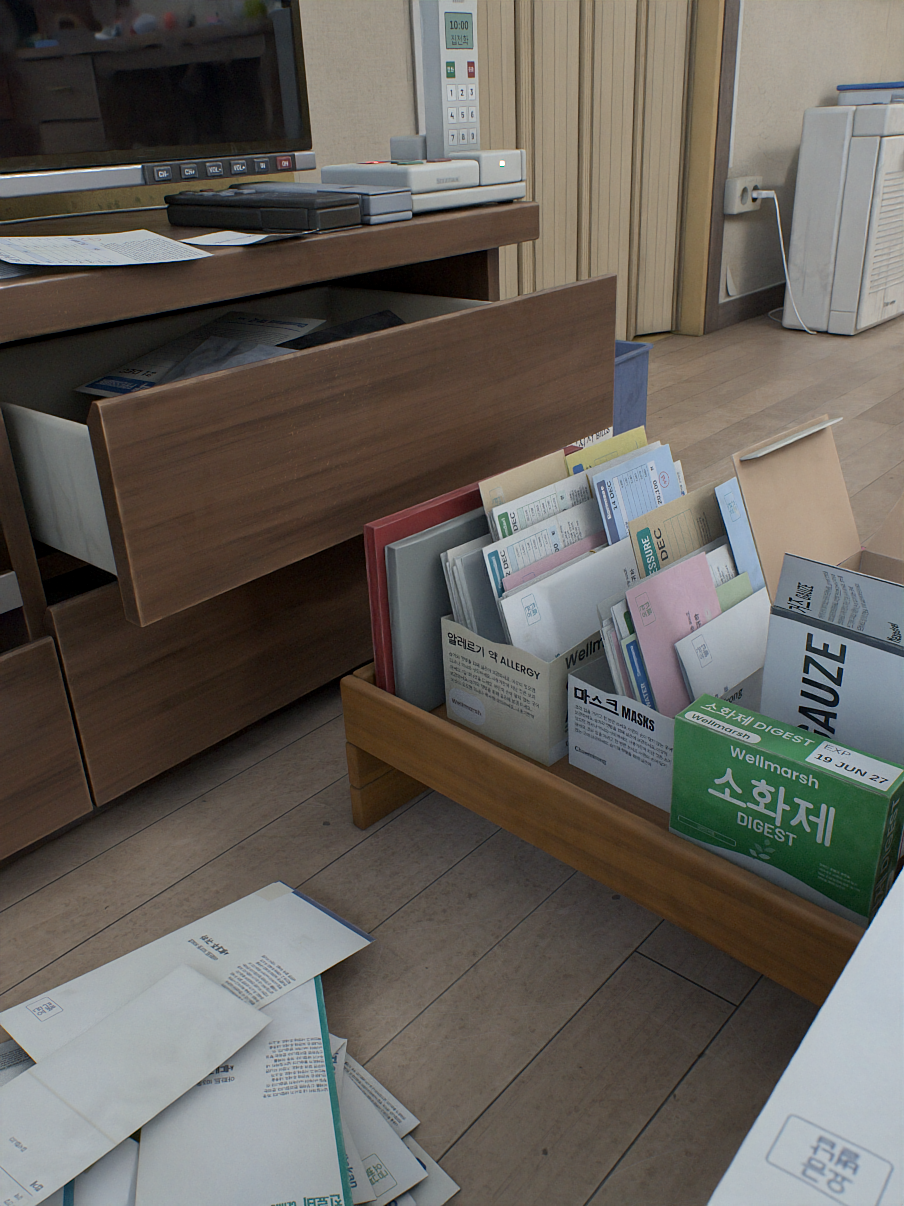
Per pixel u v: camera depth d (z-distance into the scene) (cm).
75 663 74.4
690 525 75.6
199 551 65.4
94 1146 50.3
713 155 226.5
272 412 67.0
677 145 226.9
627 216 219.5
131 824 83.5
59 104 78.0
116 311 67.4
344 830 81.6
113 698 77.6
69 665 74.0
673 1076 59.9
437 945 70.0
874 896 53.7
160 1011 59.1
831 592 54.2
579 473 80.6
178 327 99.8
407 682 76.3
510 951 69.2
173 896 75.6
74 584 111.7
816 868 55.0
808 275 236.0
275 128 92.8
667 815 66.7
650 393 197.9
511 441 87.0
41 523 72.3
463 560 74.2
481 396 82.5
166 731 82.2
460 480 83.2
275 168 93.2
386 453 76.0
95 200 109.0
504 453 86.7
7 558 71.1
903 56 288.7
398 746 73.7
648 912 72.0
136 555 62.0
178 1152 51.0
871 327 242.9
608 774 69.9
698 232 233.4
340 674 95.9
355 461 73.8
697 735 57.4
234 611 84.3
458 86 92.9
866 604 53.0
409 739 72.4
